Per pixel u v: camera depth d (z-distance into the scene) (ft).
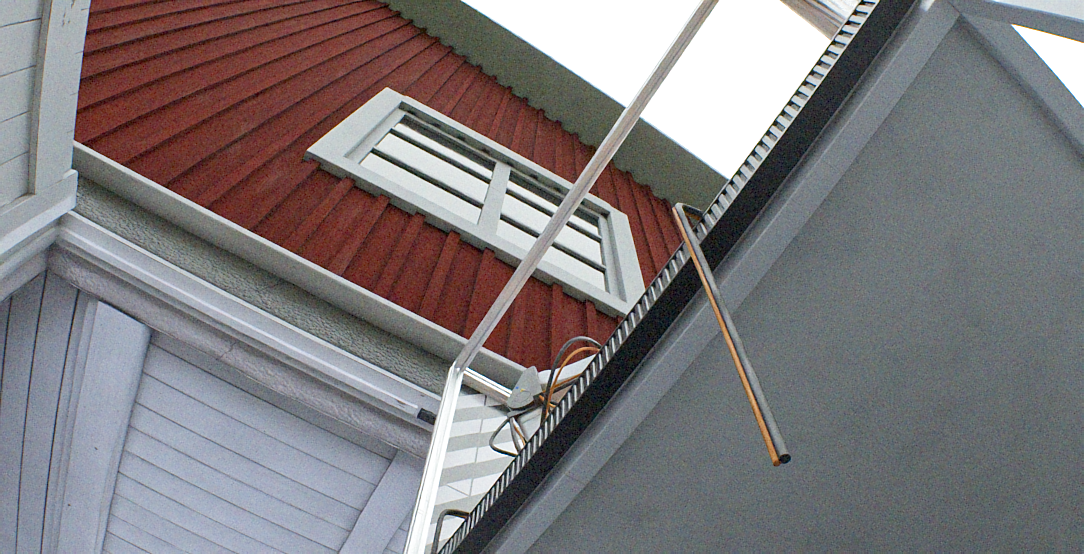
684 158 17.560
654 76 4.820
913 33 1.907
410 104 13.166
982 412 2.622
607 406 2.654
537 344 8.310
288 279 6.927
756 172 2.169
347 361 6.459
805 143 2.119
